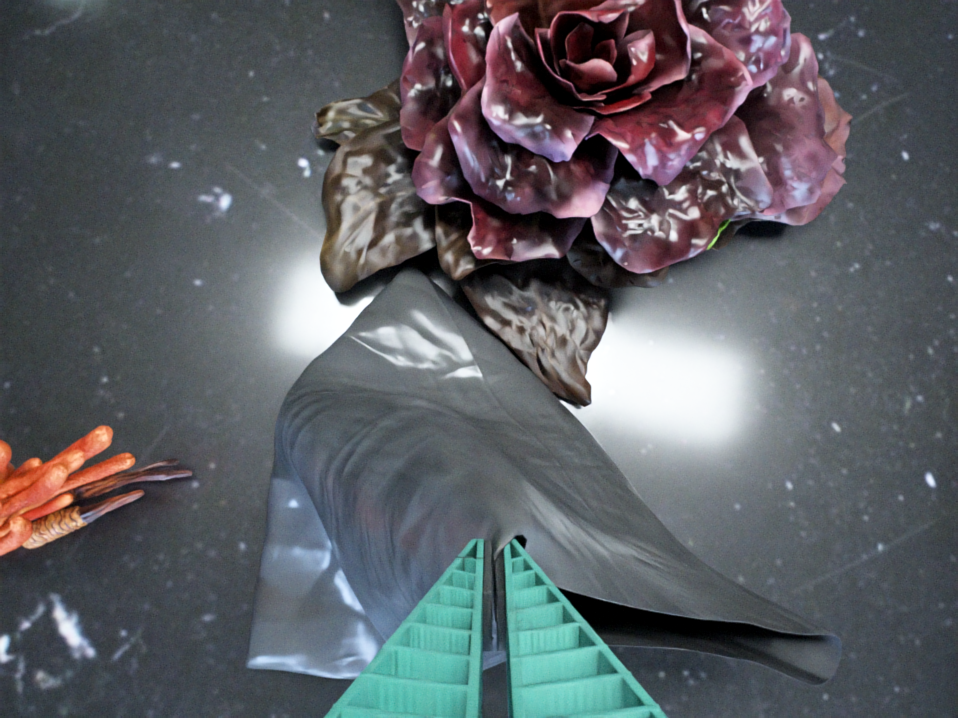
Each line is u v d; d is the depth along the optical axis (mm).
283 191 427
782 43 378
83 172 422
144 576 392
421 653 119
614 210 353
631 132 323
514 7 343
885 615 410
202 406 407
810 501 417
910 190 448
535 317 410
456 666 118
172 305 414
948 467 424
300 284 420
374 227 397
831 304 435
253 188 426
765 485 417
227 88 434
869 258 441
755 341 429
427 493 226
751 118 389
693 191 351
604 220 345
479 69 363
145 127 428
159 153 426
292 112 434
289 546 373
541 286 408
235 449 404
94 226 418
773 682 402
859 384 429
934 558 416
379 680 111
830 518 416
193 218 422
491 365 392
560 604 140
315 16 444
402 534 235
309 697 388
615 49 357
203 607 391
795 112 383
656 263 354
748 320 431
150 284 415
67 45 433
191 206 423
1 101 426
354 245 394
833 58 459
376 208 398
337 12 445
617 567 238
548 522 210
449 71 386
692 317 429
